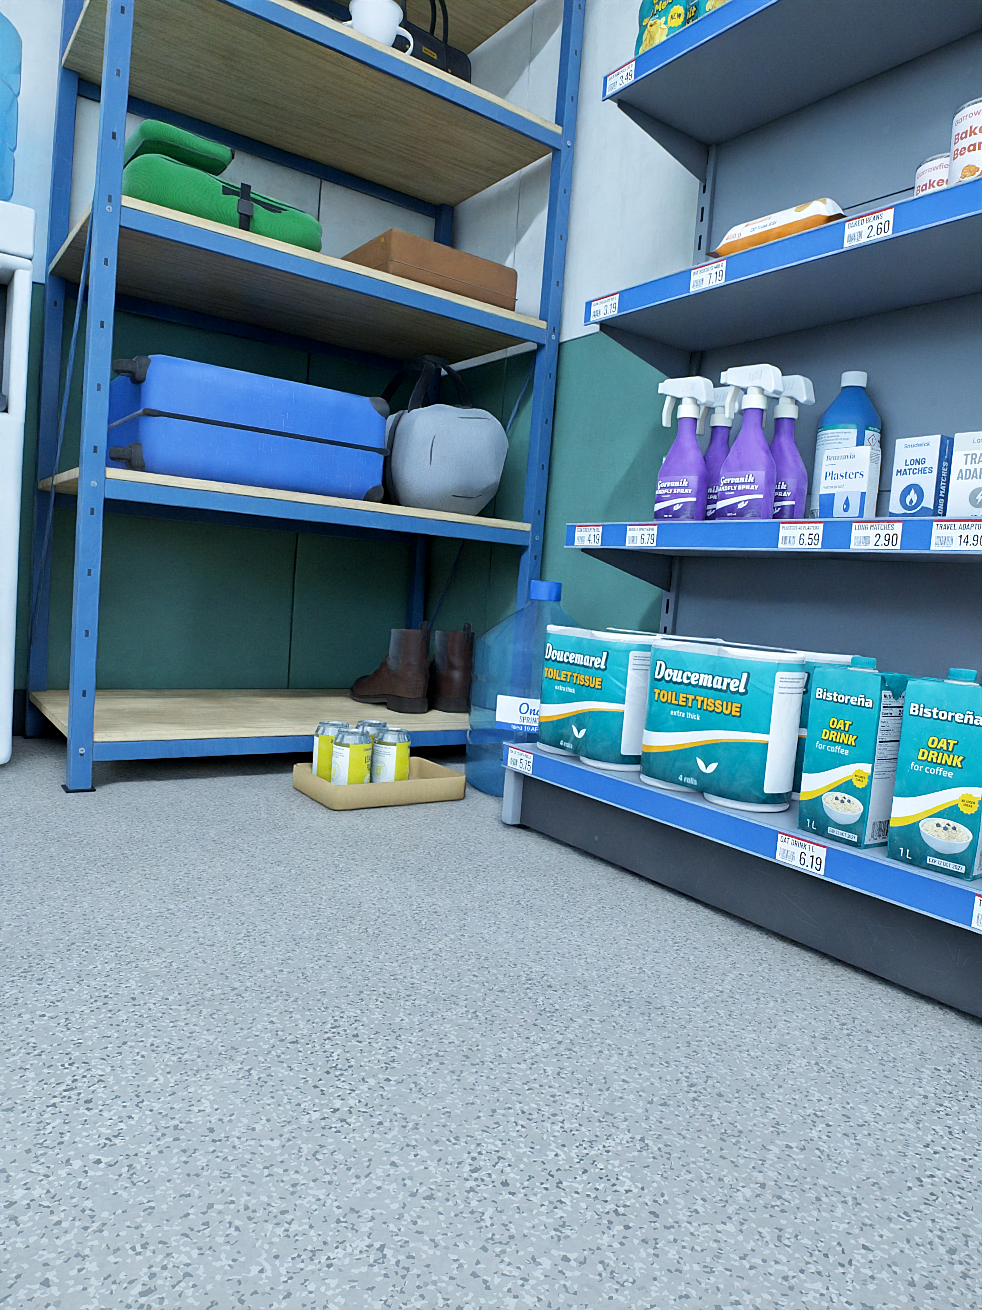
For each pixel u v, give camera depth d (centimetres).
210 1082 66.1
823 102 135.6
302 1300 46.4
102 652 194.7
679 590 159.0
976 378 116.2
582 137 190.7
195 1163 56.8
